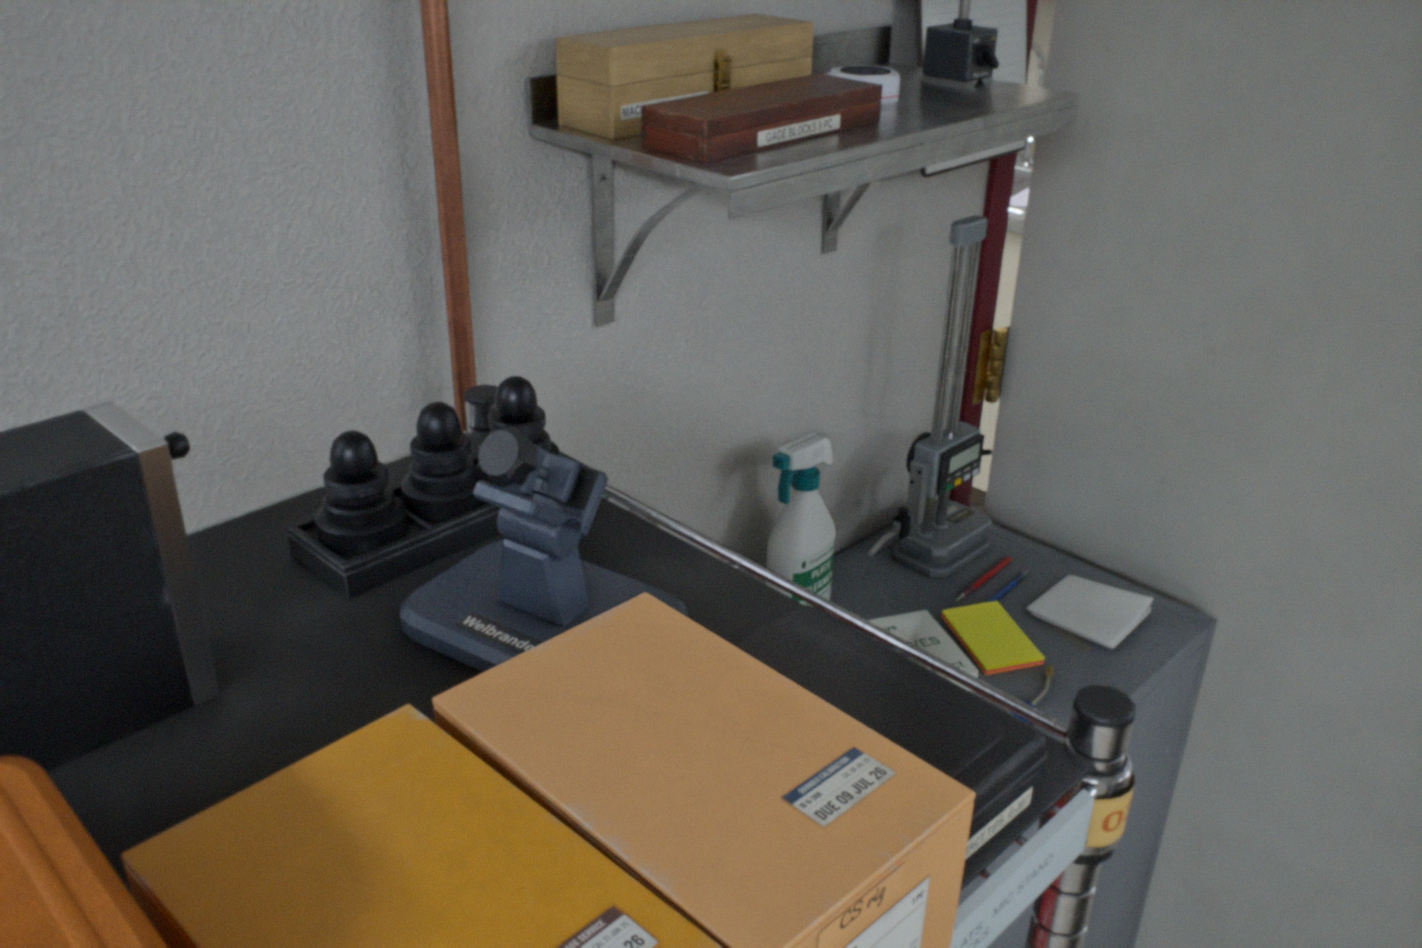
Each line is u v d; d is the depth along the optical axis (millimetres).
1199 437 1631
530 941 339
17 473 460
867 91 1094
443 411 642
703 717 427
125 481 479
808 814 385
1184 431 1644
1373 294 1415
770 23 1149
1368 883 1652
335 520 618
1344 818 1648
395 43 978
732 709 431
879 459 1715
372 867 362
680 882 360
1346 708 1597
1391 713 1555
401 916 346
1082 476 1786
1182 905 1896
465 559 617
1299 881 1730
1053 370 1766
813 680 508
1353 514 1512
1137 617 1554
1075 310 1709
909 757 410
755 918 348
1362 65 1350
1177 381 1629
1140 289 1627
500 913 347
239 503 1020
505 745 412
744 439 1479
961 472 1621
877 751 412
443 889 355
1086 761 509
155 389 935
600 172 1169
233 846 368
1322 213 1428
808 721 426
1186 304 1586
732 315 1385
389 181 1017
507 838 373
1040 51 3469
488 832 375
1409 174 1349
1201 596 1703
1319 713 1628
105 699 505
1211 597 1692
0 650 466
